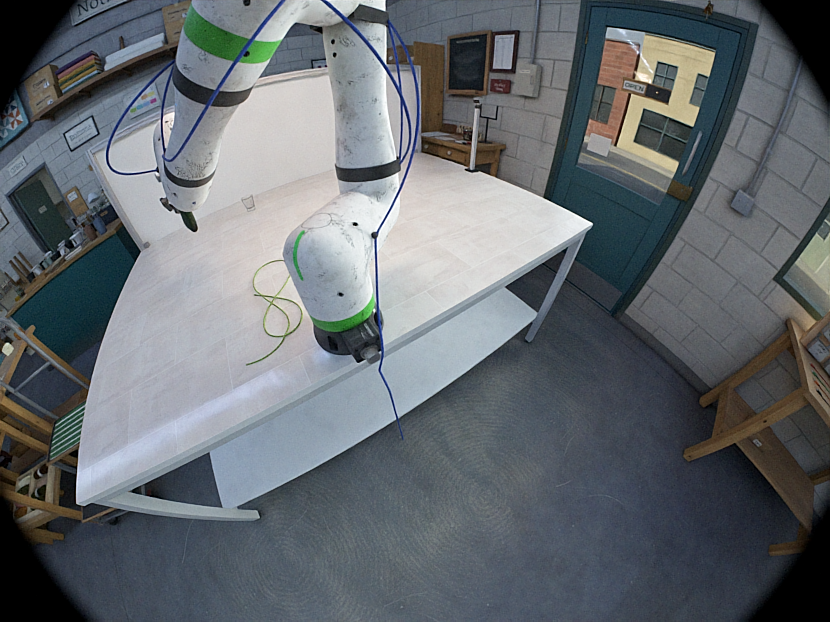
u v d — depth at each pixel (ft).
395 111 4.325
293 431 3.048
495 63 4.554
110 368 1.327
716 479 2.305
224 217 3.264
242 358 1.524
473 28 4.302
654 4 1.357
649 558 1.850
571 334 5.083
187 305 1.895
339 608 1.878
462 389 4.318
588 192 4.692
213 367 1.457
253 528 2.524
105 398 1.127
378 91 1.047
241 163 3.327
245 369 1.465
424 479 3.272
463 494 3.094
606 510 2.606
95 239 3.662
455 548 2.544
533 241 2.505
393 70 3.681
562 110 4.106
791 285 1.525
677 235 3.339
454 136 6.388
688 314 3.610
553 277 6.443
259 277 2.140
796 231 1.245
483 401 4.143
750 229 2.013
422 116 6.683
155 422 1.106
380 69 0.968
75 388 3.385
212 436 1.124
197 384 1.351
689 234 3.108
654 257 3.944
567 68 3.423
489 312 4.568
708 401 3.277
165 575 1.531
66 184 4.206
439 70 5.823
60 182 3.911
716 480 2.292
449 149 5.944
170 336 1.629
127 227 2.463
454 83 5.879
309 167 4.143
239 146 3.129
